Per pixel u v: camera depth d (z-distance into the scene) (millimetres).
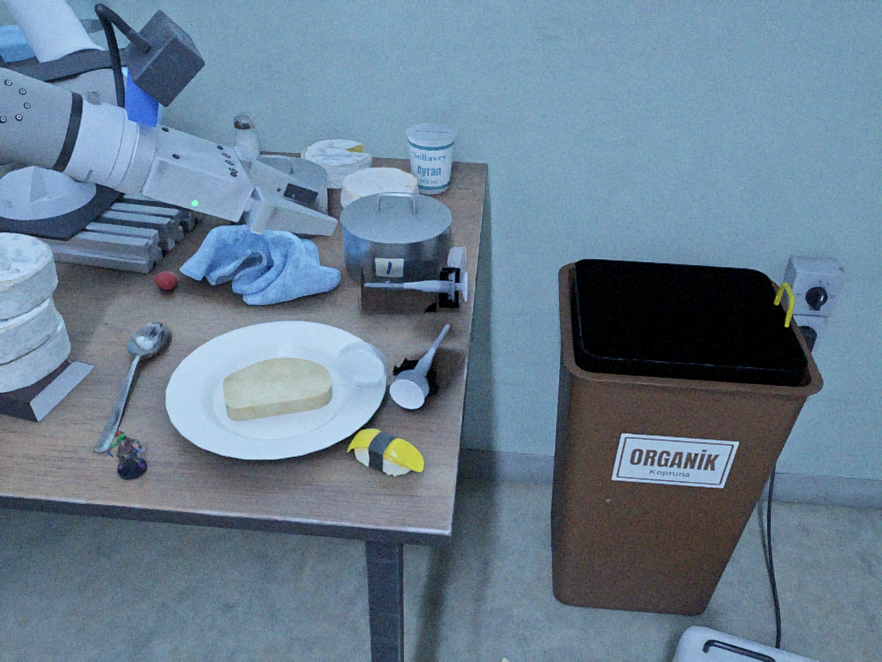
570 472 1269
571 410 1198
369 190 1112
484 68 1241
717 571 1377
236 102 1307
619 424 1186
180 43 590
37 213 990
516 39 1212
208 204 668
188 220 1064
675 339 1420
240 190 673
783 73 1206
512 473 1719
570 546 1371
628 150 1296
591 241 1394
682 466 1227
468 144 1314
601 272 1364
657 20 1179
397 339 883
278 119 1318
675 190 1327
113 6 1236
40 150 596
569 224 1379
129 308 921
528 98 1262
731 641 1172
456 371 839
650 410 1164
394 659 859
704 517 1294
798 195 1313
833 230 1342
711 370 1125
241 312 919
